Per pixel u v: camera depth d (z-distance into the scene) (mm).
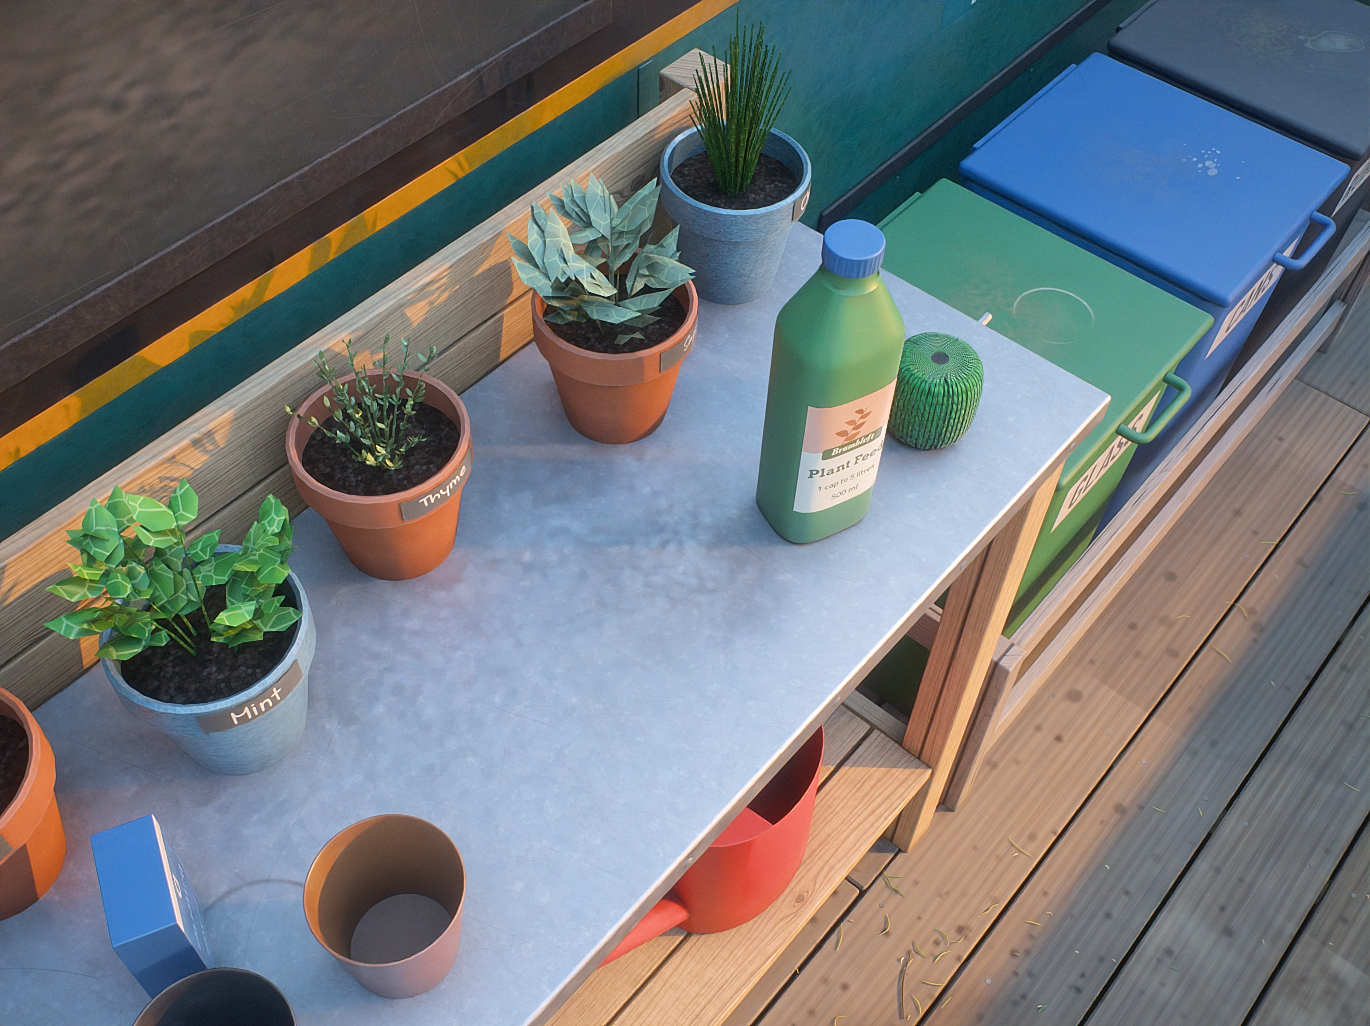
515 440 1098
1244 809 1803
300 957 836
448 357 1094
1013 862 1748
